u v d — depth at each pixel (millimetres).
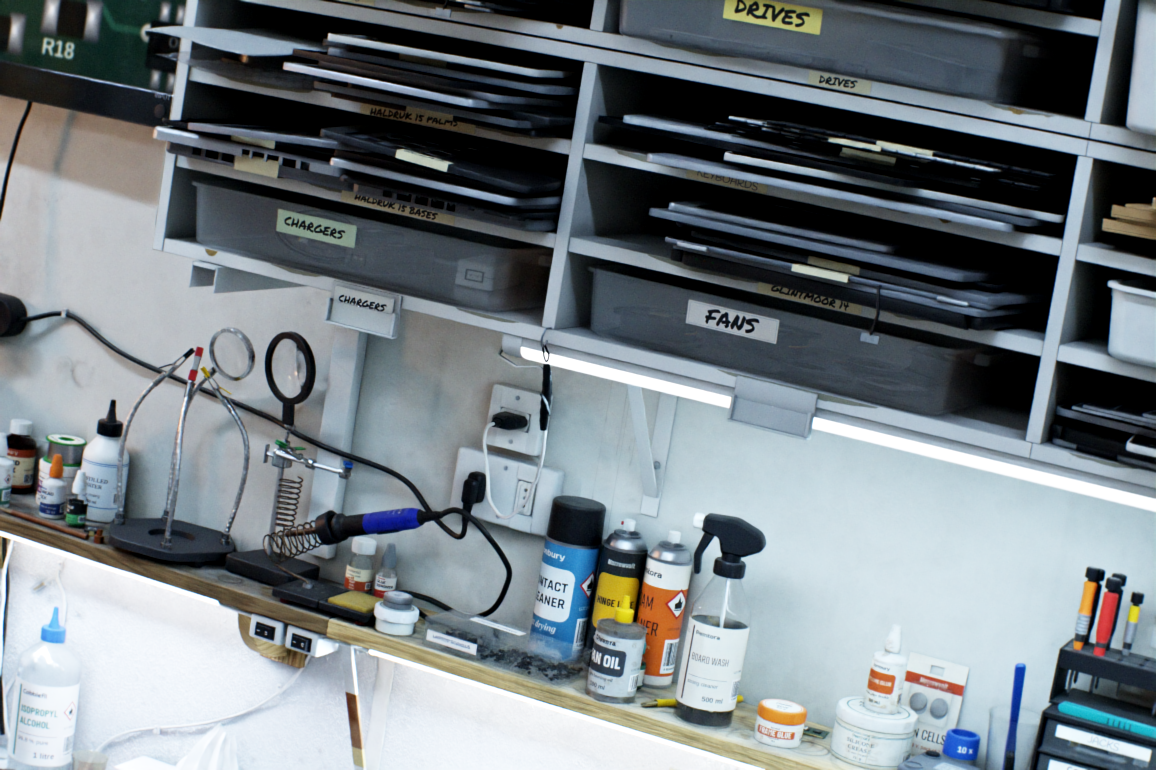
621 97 2548
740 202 2630
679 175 2449
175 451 3119
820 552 2771
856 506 2748
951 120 2321
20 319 3222
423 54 2470
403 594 2875
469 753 2985
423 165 2440
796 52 2411
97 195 3178
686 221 2392
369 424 3019
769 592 2801
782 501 2787
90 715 3238
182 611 3159
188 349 3130
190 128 2610
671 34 2439
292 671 3090
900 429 2368
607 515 2885
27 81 3124
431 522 2989
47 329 3228
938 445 2352
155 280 3145
